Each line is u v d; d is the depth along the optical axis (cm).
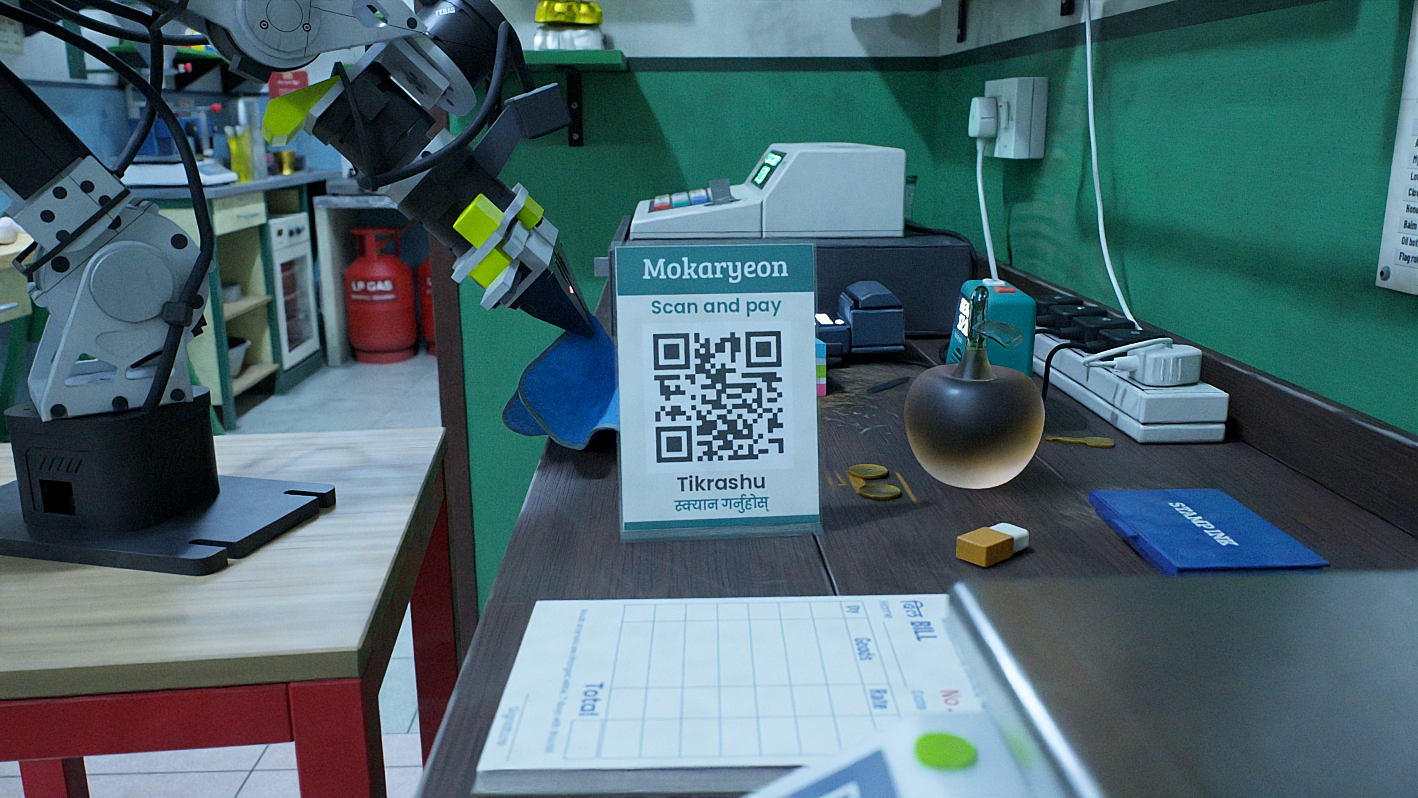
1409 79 61.1
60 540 61.3
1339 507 64.5
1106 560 57.0
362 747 52.1
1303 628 24.4
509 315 175.1
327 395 454.9
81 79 391.4
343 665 51.0
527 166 169.7
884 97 169.5
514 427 79.2
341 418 419.4
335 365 508.6
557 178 170.3
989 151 130.4
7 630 52.7
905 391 92.7
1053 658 23.1
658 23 165.5
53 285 59.8
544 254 72.1
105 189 59.8
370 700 52.9
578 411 78.4
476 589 185.8
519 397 77.6
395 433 85.8
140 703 50.4
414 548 69.6
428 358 525.4
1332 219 69.3
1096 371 84.4
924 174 172.6
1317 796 18.3
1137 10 97.5
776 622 47.8
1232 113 81.4
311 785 52.2
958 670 43.4
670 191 171.5
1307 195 72.0
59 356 60.1
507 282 65.8
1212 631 24.3
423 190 69.3
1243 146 79.9
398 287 507.1
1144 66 96.2
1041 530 61.2
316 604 55.4
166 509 64.4
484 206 68.0
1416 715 20.8
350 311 509.0
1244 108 79.7
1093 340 89.0
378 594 56.6
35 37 363.8
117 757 195.4
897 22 167.0
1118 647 23.6
